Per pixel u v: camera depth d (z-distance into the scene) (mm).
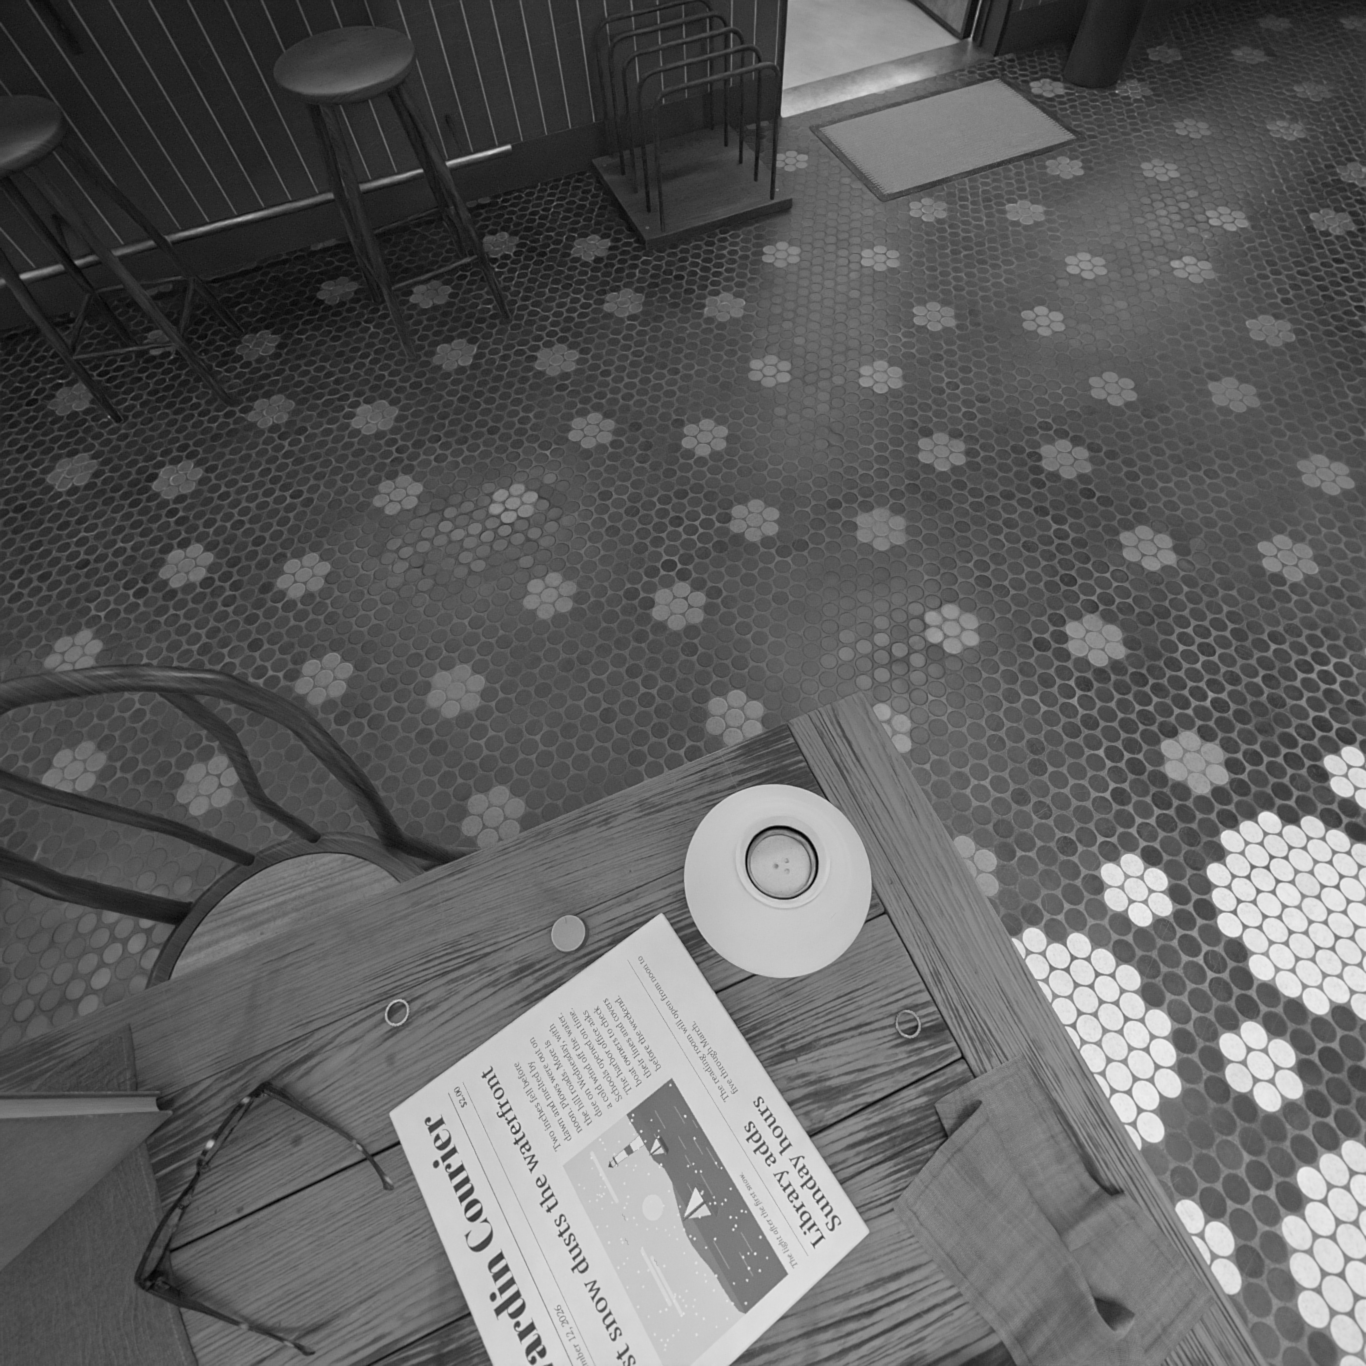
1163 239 2279
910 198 2438
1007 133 2598
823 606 1684
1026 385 1999
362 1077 596
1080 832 1414
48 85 1902
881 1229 536
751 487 1864
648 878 663
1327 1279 1085
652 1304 515
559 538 1810
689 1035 595
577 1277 524
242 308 2301
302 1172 567
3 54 1826
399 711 1599
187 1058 608
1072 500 1802
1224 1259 1100
